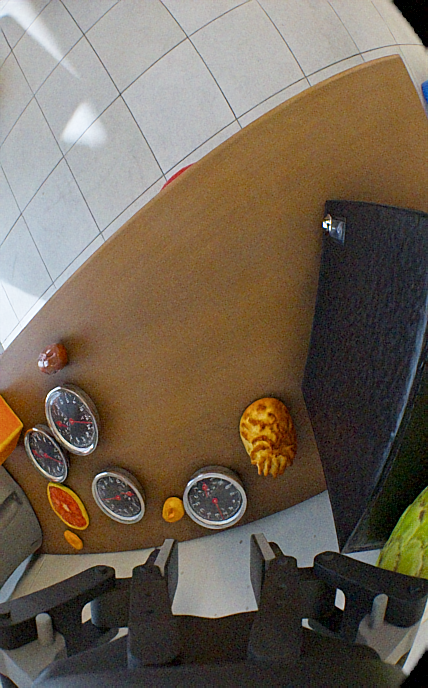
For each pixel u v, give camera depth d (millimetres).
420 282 61
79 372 293
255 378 237
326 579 67
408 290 70
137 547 374
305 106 151
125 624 85
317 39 559
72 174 1022
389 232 83
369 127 134
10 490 407
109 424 305
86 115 920
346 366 131
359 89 125
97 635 79
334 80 132
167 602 64
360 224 113
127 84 839
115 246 236
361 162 148
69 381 302
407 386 69
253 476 271
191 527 325
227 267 214
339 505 114
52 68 872
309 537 229
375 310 99
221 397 253
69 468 356
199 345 243
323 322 176
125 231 229
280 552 104
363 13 387
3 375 339
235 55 697
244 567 257
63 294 268
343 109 139
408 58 352
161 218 217
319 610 67
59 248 1148
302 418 234
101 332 269
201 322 236
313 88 143
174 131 862
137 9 709
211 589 261
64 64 857
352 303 127
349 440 116
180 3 663
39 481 394
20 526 406
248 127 173
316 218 178
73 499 371
